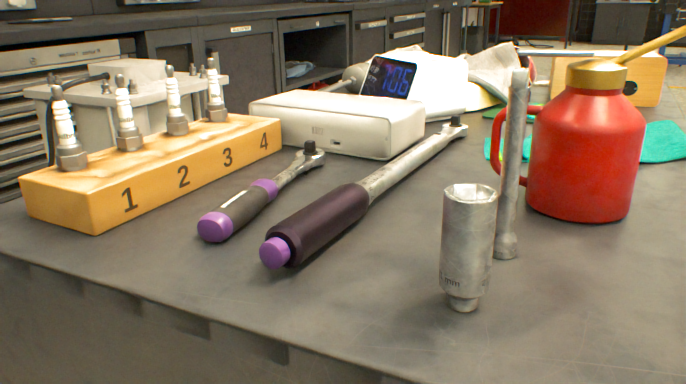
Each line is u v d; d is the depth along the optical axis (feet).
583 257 1.132
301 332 0.903
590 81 1.220
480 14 28.766
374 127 1.748
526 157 1.737
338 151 1.860
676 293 0.993
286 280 1.066
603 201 1.255
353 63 13.134
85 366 1.222
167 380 1.089
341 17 12.323
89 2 8.737
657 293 0.995
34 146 6.136
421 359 0.832
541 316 0.933
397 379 0.806
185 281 1.069
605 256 1.134
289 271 1.099
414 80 2.124
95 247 1.219
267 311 0.964
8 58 5.707
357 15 12.931
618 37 32.056
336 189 1.276
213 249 1.199
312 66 12.492
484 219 0.862
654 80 2.435
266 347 0.915
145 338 1.072
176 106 1.683
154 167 1.403
